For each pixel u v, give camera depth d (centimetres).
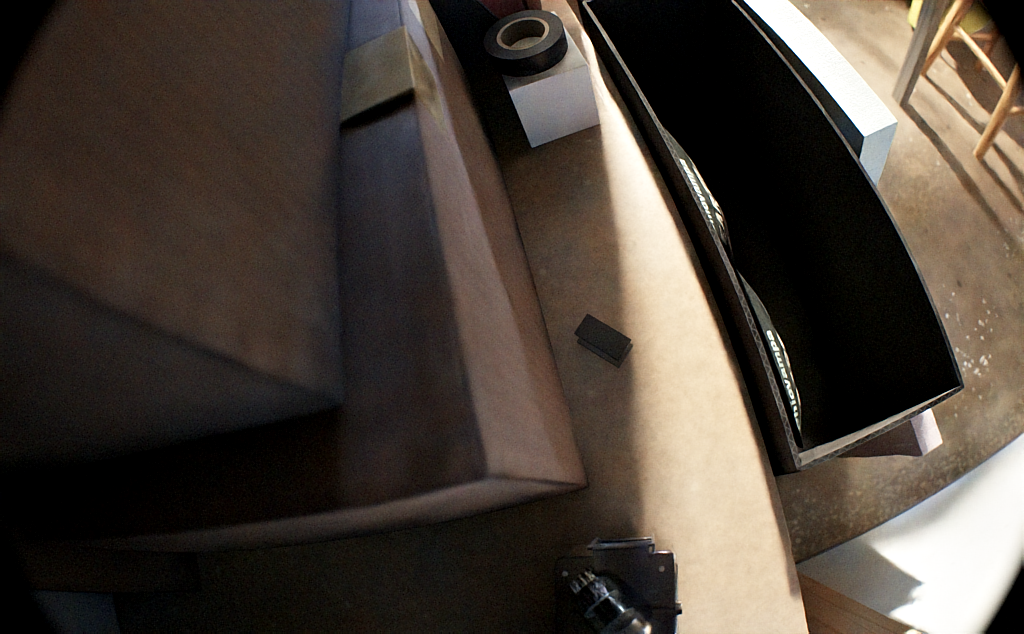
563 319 34.9
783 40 32.7
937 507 53.6
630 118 39.0
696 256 33.7
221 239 9.9
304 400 12.5
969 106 81.2
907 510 62.5
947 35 70.8
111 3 6.3
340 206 16.6
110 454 15.2
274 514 13.3
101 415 10.9
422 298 14.4
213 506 14.0
